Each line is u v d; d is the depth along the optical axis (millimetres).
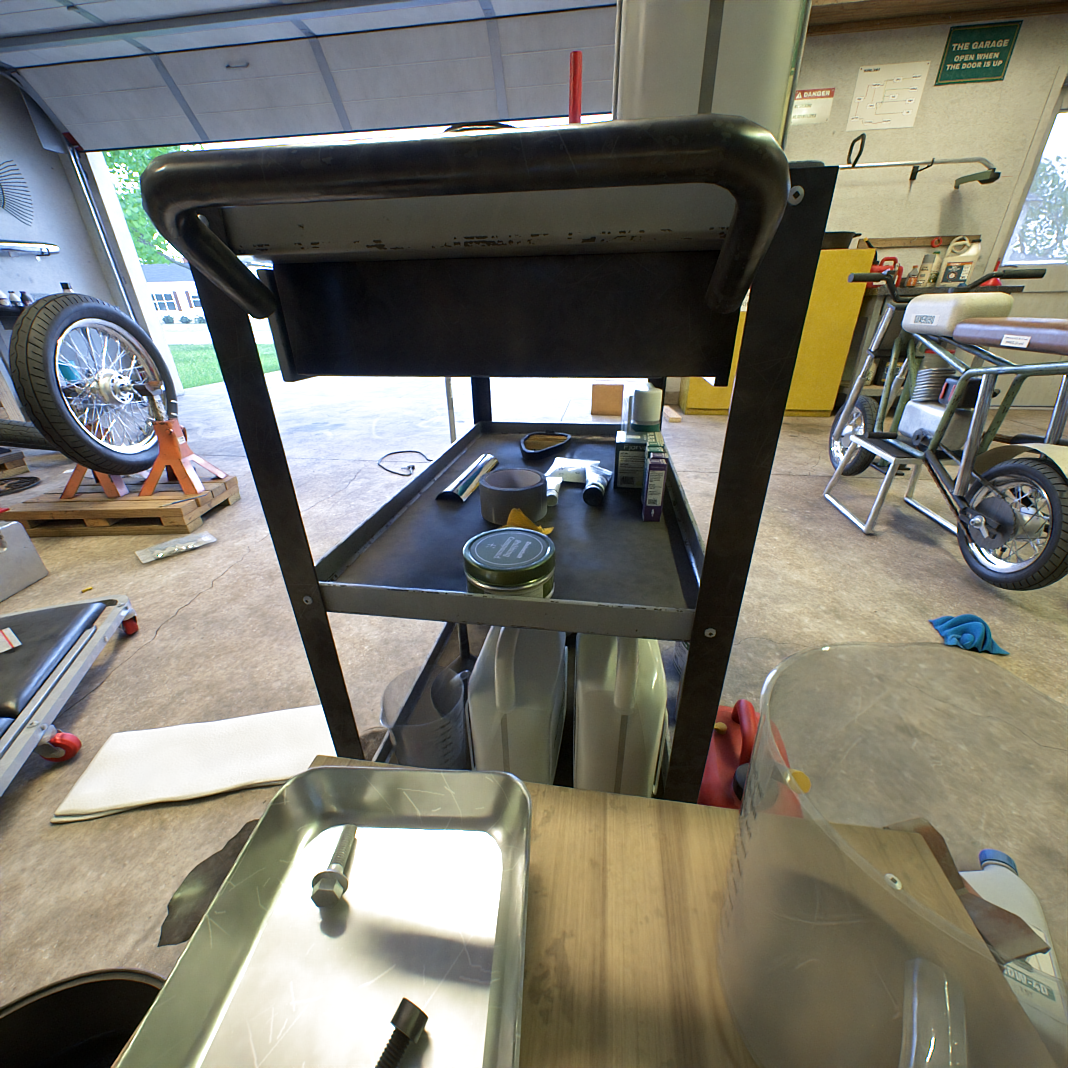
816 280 3166
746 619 1286
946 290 3004
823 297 3203
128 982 534
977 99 2989
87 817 799
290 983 198
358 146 222
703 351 389
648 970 211
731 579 395
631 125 204
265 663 1151
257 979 200
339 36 3049
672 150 204
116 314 1809
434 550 598
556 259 376
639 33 283
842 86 3056
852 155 3198
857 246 3407
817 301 3219
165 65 3288
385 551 598
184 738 942
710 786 689
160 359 2032
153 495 1905
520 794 247
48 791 850
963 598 1362
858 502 2027
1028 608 1314
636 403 816
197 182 238
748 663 1128
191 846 759
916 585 1428
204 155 234
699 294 371
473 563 464
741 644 1192
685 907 233
